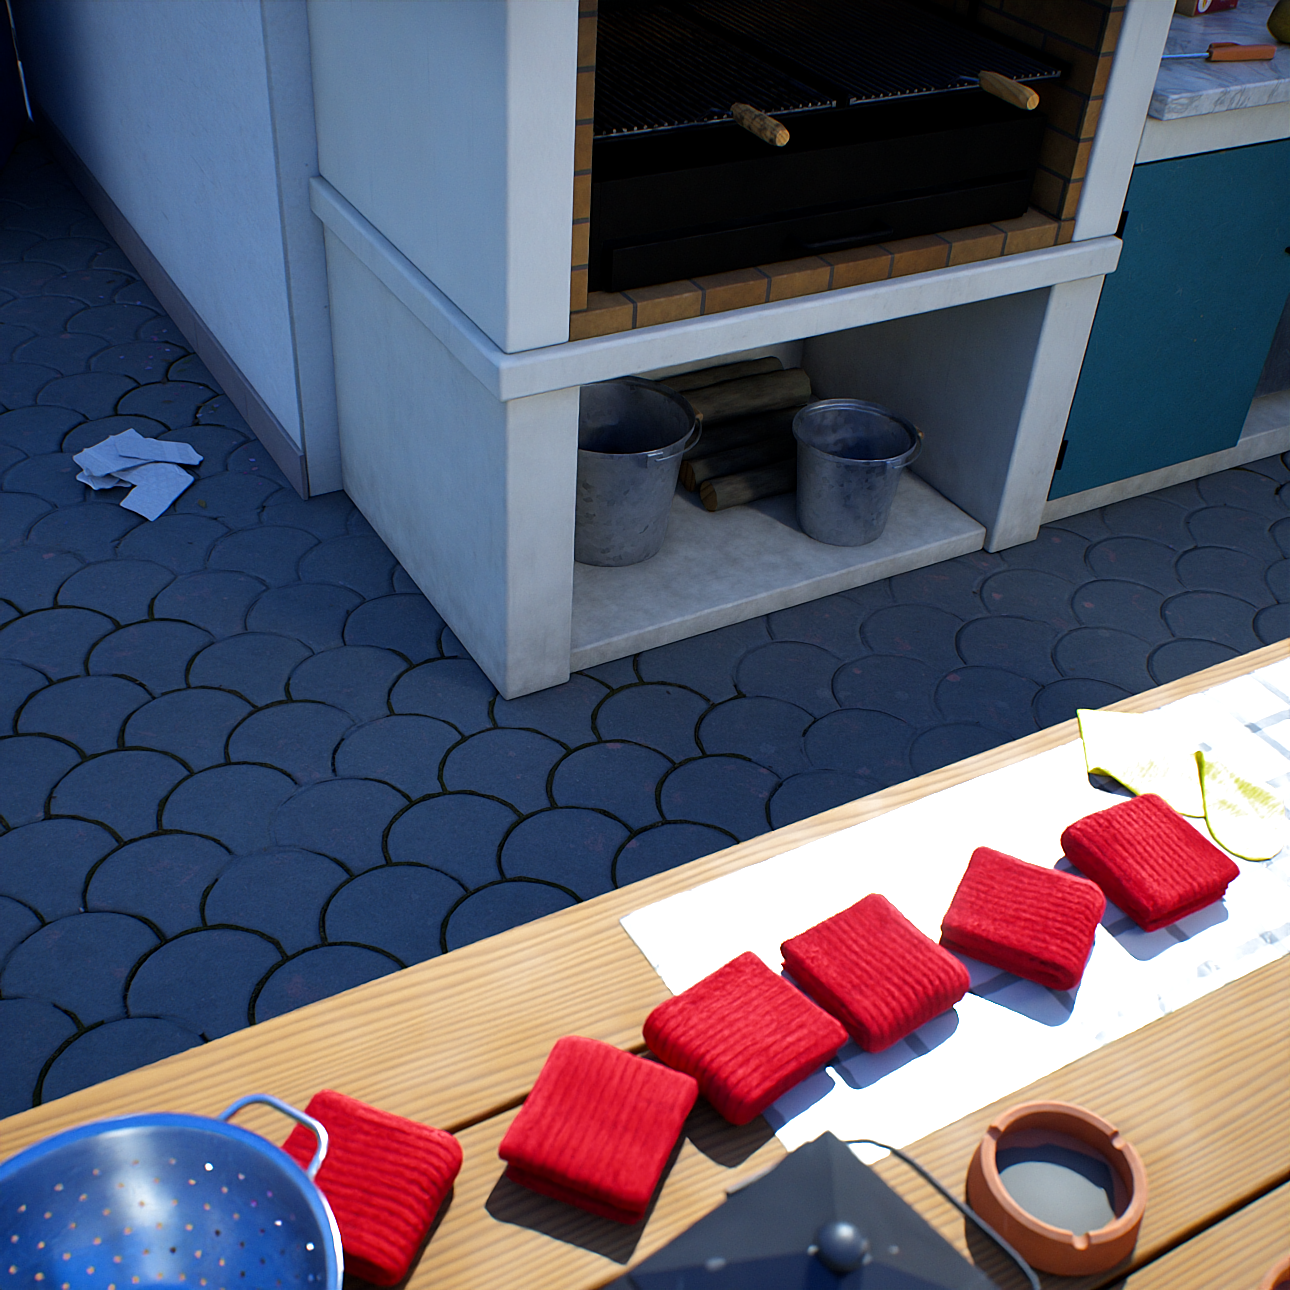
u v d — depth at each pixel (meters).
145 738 2.373
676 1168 0.975
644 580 2.704
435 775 2.350
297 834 2.233
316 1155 0.844
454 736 2.423
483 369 2.136
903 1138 1.003
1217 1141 1.018
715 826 2.300
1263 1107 1.042
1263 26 2.789
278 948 2.062
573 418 2.228
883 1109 1.020
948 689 2.599
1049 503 2.999
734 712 2.515
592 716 2.483
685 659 2.617
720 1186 0.967
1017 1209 0.926
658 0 2.556
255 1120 0.983
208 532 2.824
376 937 2.089
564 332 2.133
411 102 2.147
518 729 2.456
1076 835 1.191
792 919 1.148
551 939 1.118
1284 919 1.181
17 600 2.626
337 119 2.422
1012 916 1.120
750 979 1.060
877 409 2.853
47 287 3.566
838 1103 1.021
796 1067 1.004
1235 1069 1.066
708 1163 0.980
